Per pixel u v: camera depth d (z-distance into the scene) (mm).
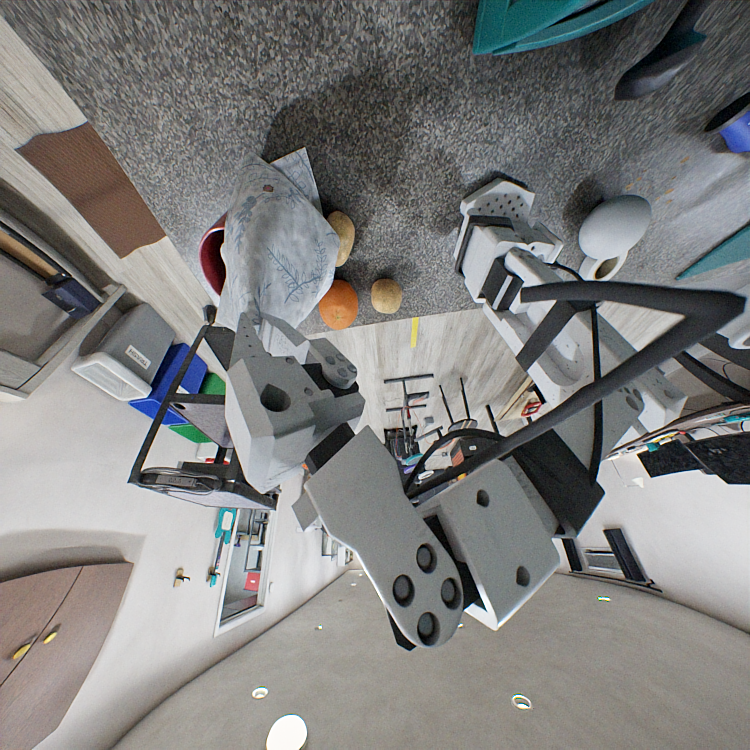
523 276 138
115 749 968
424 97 157
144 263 1059
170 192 196
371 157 191
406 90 154
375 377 2008
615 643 1482
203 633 1618
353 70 145
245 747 961
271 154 184
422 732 1046
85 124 630
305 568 4019
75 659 833
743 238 232
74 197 779
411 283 299
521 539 51
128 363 1100
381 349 1714
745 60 143
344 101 159
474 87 150
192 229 227
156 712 1123
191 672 1423
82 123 630
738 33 135
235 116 160
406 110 164
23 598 733
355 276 289
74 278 894
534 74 140
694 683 1201
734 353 1290
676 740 952
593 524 2965
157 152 169
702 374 1494
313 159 190
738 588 1631
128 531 1200
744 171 188
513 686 1280
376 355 1768
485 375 2040
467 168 196
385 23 125
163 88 140
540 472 61
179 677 1325
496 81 146
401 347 1703
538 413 2814
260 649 2044
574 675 1258
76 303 915
